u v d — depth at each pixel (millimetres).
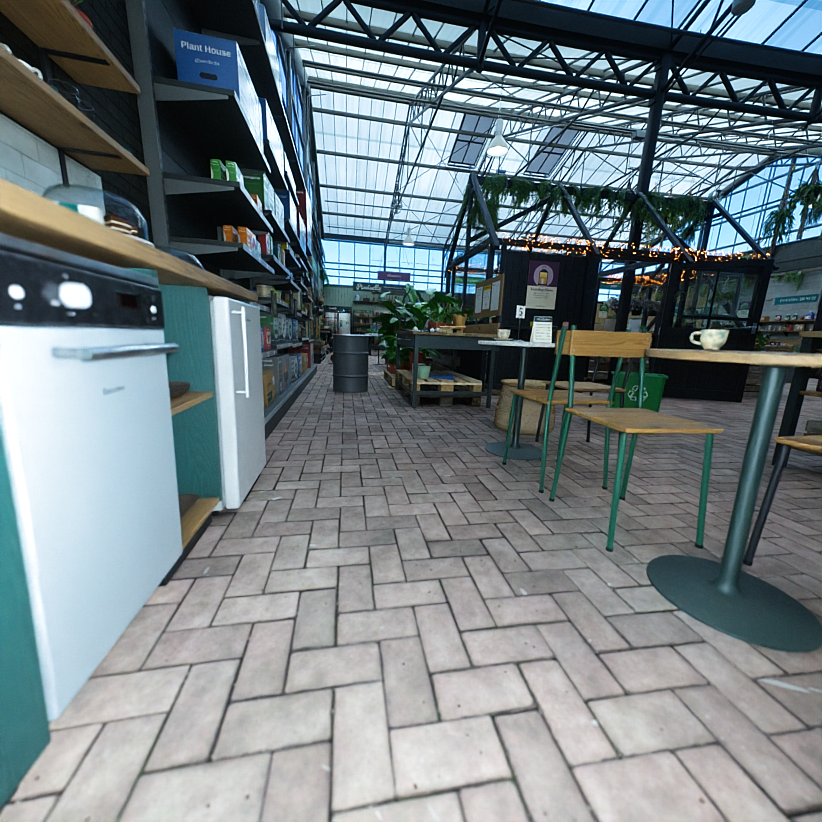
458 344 3848
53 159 1378
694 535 1501
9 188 494
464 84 9027
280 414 3100
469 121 11836
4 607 512
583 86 5649
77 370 646
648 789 647
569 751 697
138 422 831
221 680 804
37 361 565
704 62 5921
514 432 2487
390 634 937
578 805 620
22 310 536
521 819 598
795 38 5819
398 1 5015
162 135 2092
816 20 5607
